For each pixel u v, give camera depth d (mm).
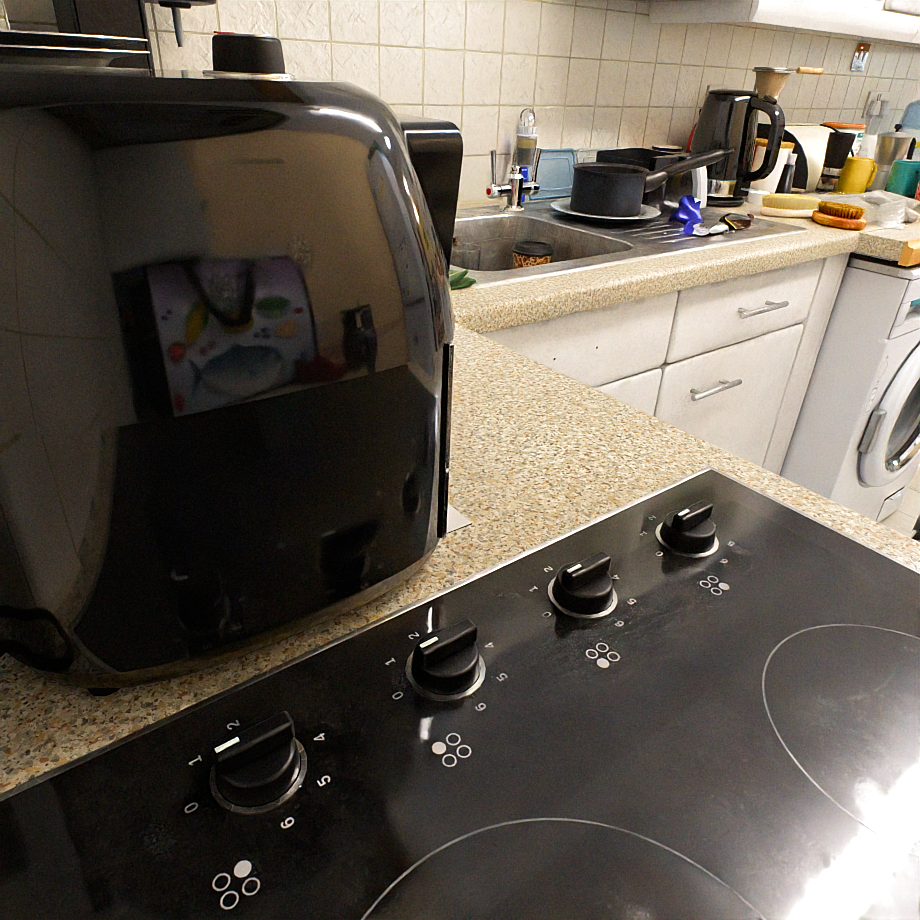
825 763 312
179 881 256
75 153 229
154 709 330
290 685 338
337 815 281
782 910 256
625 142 1810
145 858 263
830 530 475
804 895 261
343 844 271
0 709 326
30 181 227
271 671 346
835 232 1465
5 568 281
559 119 1646
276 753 290
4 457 253
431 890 257
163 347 254
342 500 332
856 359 1582
